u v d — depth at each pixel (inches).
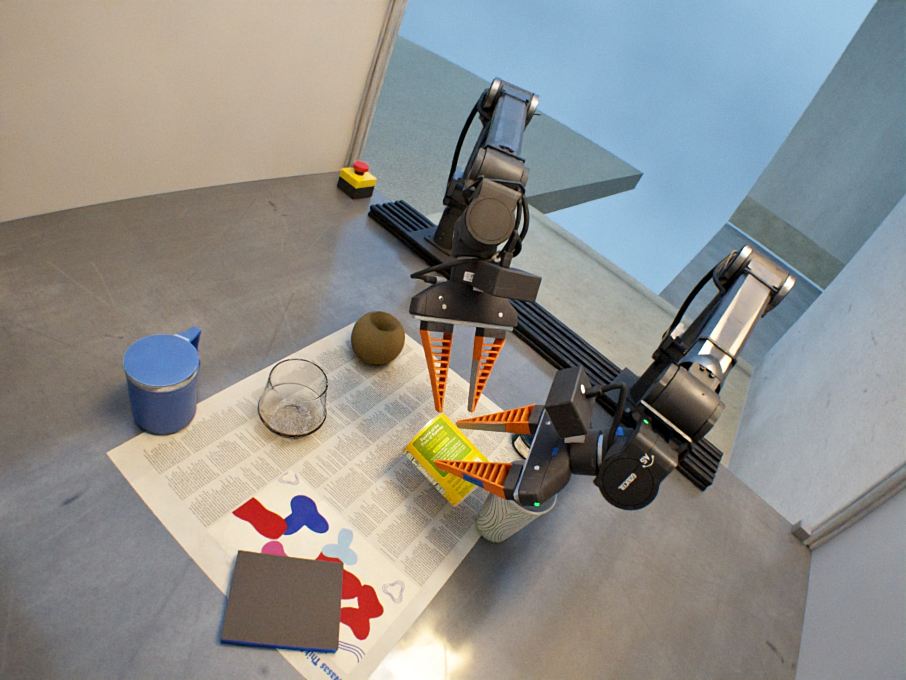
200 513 20.98
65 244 29.43
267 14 33.74
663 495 32.91
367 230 44.44
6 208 28.22
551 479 20.11
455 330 38.11
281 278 35.09
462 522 25.80
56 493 18.84
